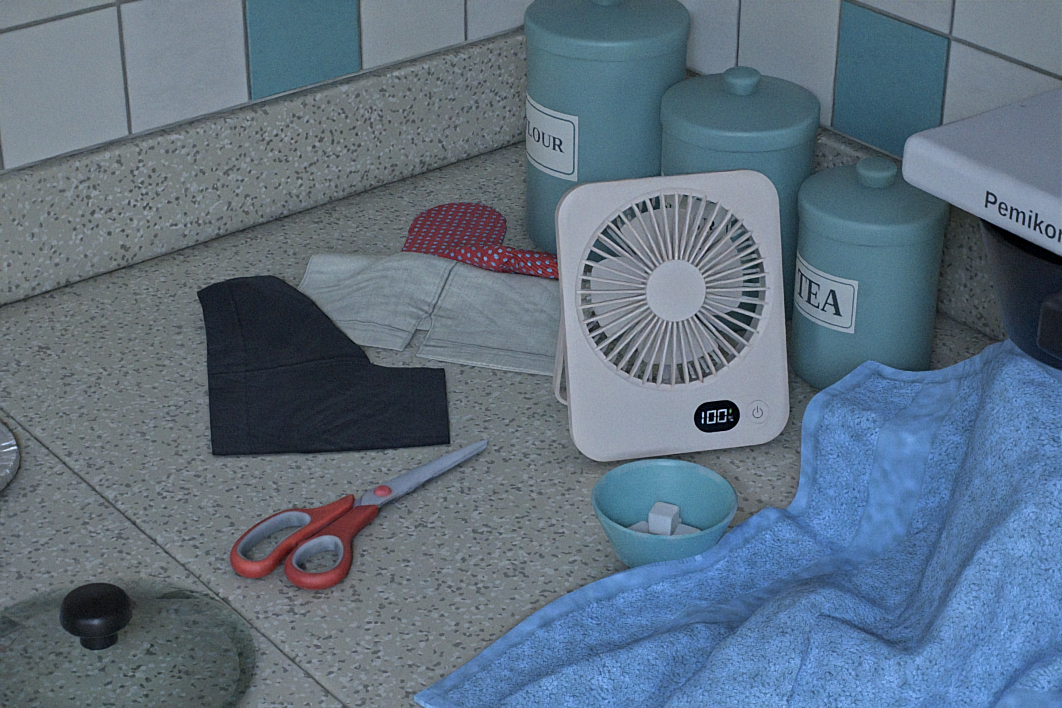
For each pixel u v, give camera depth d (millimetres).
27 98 1601
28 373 1553
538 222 1719
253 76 1722
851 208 1470
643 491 1365
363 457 1454
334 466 1444
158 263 1706
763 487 1422
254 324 1592
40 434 1479
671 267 1427
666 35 1629
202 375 1551
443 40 1831
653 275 1425
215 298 1608
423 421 1490
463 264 1654
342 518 1369
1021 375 1167
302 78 1753
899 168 1533
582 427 1434
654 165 1678
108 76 1637
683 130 1549
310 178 1779
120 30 1632
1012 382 1164
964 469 1194
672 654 1229
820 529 1369
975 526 1146
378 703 1223
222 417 1494
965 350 1585
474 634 1281
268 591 1318
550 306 1620
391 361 1569
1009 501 1119
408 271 1643
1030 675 1082
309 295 1648
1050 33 1486
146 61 1653
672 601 1302
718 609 1283
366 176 1816
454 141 1863
